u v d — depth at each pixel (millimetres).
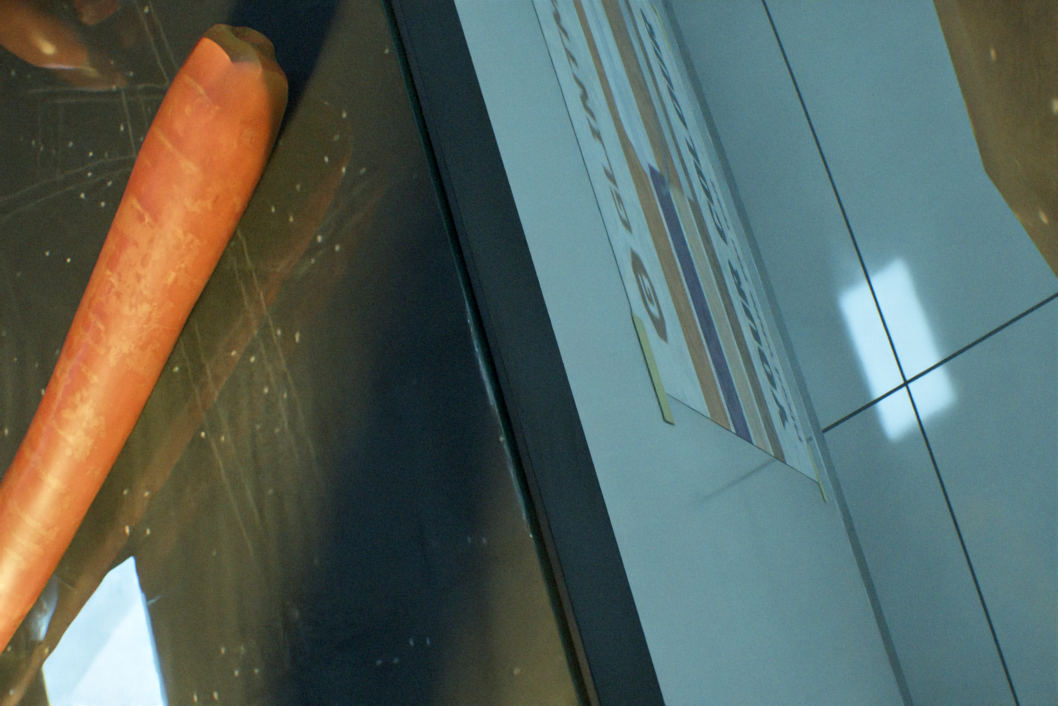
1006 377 1157
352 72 286
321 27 292
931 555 1167
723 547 553
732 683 477
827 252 1247
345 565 271
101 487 304
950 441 1173
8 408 321
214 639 283
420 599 262
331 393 278
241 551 283
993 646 1132
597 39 738
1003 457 1150
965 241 1189
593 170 577
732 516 601
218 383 292
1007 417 1152
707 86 1323
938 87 1218
